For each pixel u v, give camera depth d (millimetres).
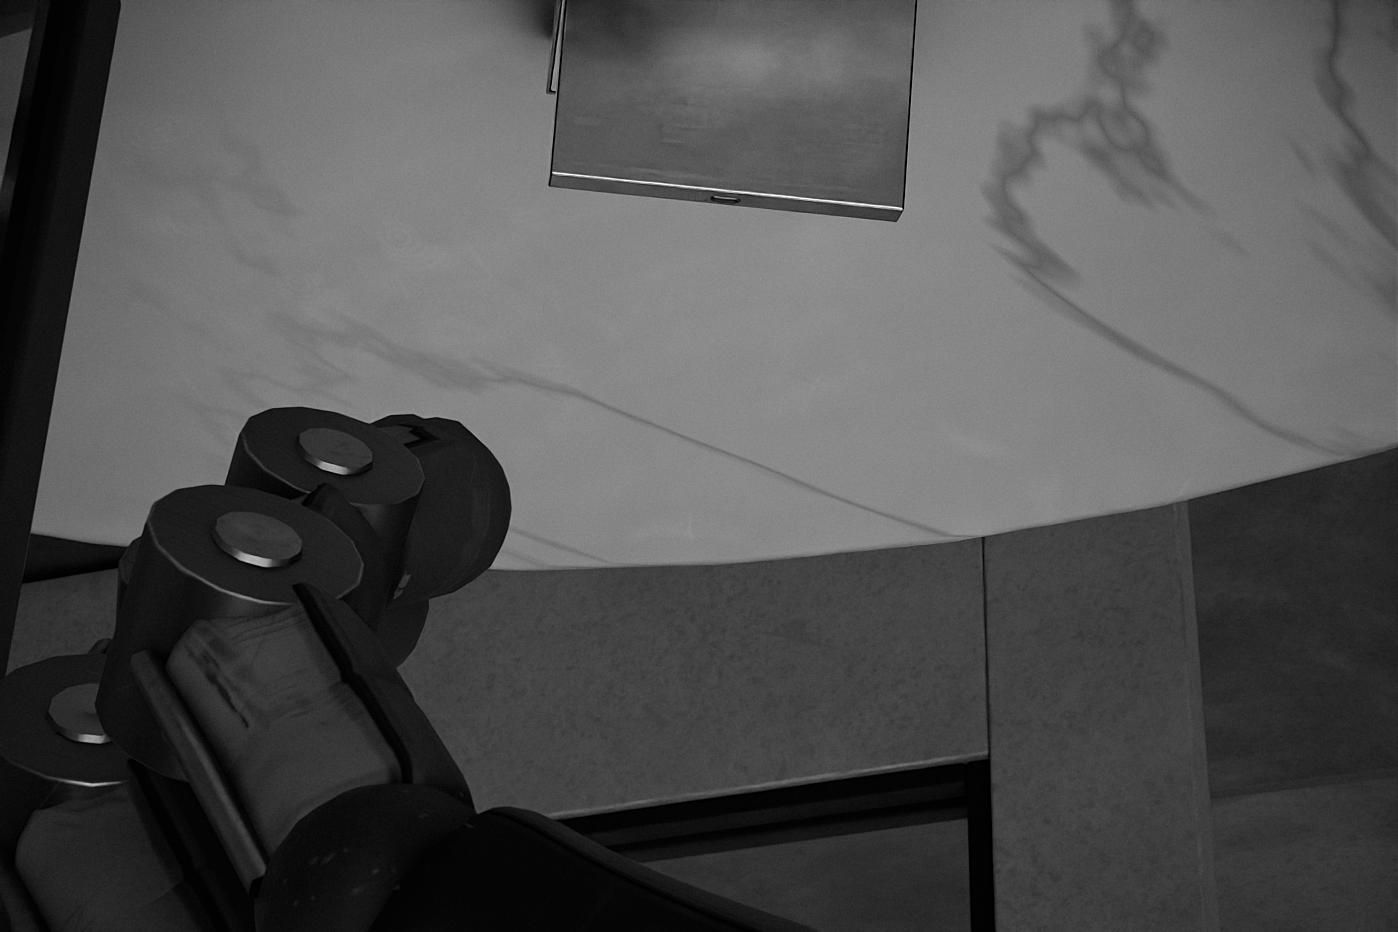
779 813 1638
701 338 544
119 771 242
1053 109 501
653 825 1651
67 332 547
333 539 235
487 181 517
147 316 543
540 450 568
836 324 541
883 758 1629
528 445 567
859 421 560
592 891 202
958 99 500
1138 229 521
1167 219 519
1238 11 484
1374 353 543
